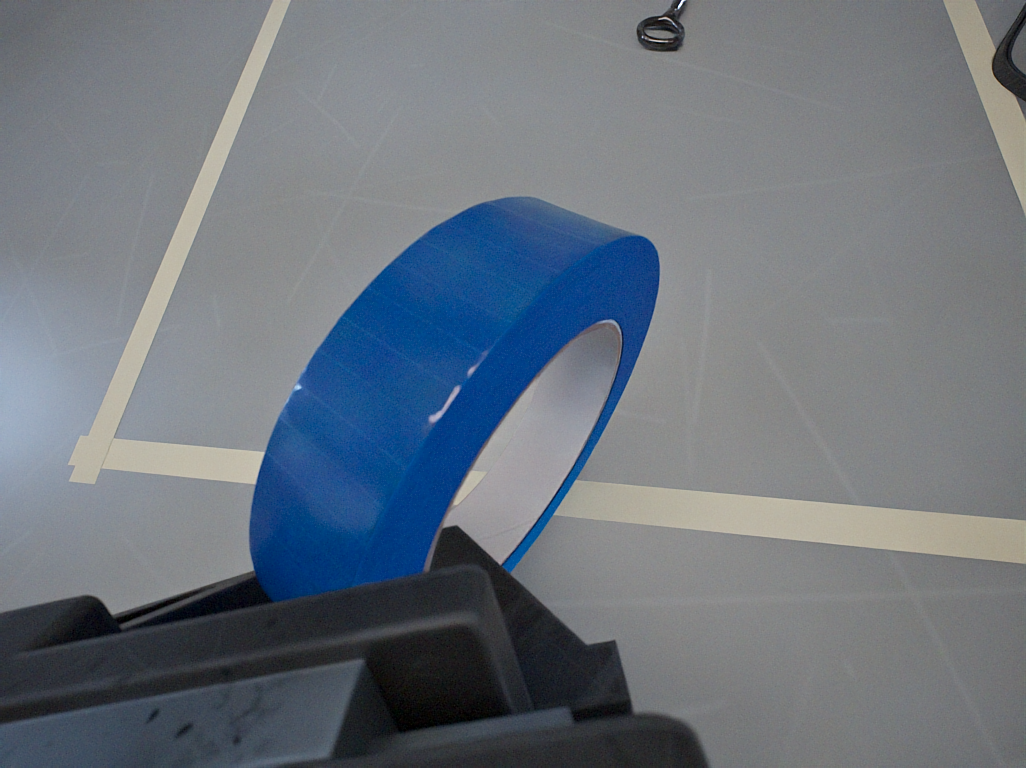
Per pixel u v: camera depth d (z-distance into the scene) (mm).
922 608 190
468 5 372
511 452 152
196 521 246
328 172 326
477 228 72
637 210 279
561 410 146
